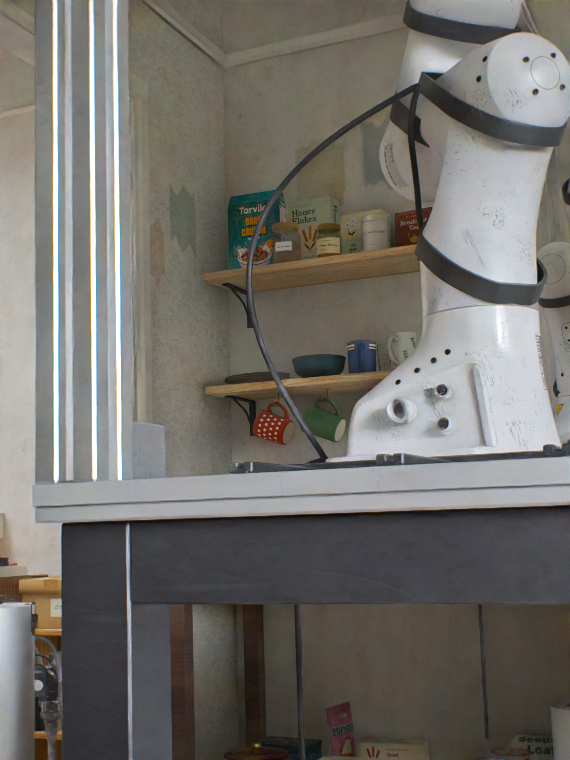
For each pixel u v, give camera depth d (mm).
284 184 1099
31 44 2519
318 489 520
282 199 3186
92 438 576
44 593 3053
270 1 3358
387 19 3165
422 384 980
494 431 941
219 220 3290
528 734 2669
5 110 3724
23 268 3636
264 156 3307
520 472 482
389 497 506
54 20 618
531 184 987
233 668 3134
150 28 2988
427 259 1012
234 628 3160
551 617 2811
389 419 993
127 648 565
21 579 3296
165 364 2912
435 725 2903
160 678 590
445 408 966
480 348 969
